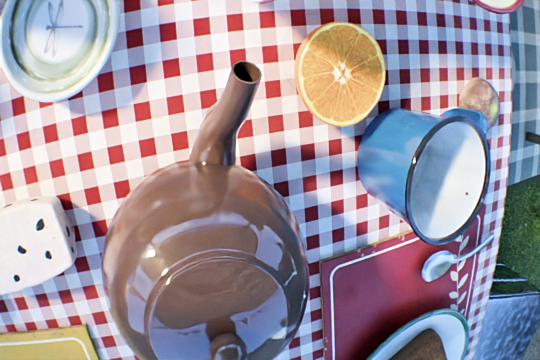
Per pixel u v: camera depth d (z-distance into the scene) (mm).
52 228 229
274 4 266
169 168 224
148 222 192
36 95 205
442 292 408
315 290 348
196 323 182
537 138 1398
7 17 182
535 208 1655
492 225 418
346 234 342
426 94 332
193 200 198
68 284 268
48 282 261
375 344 392
